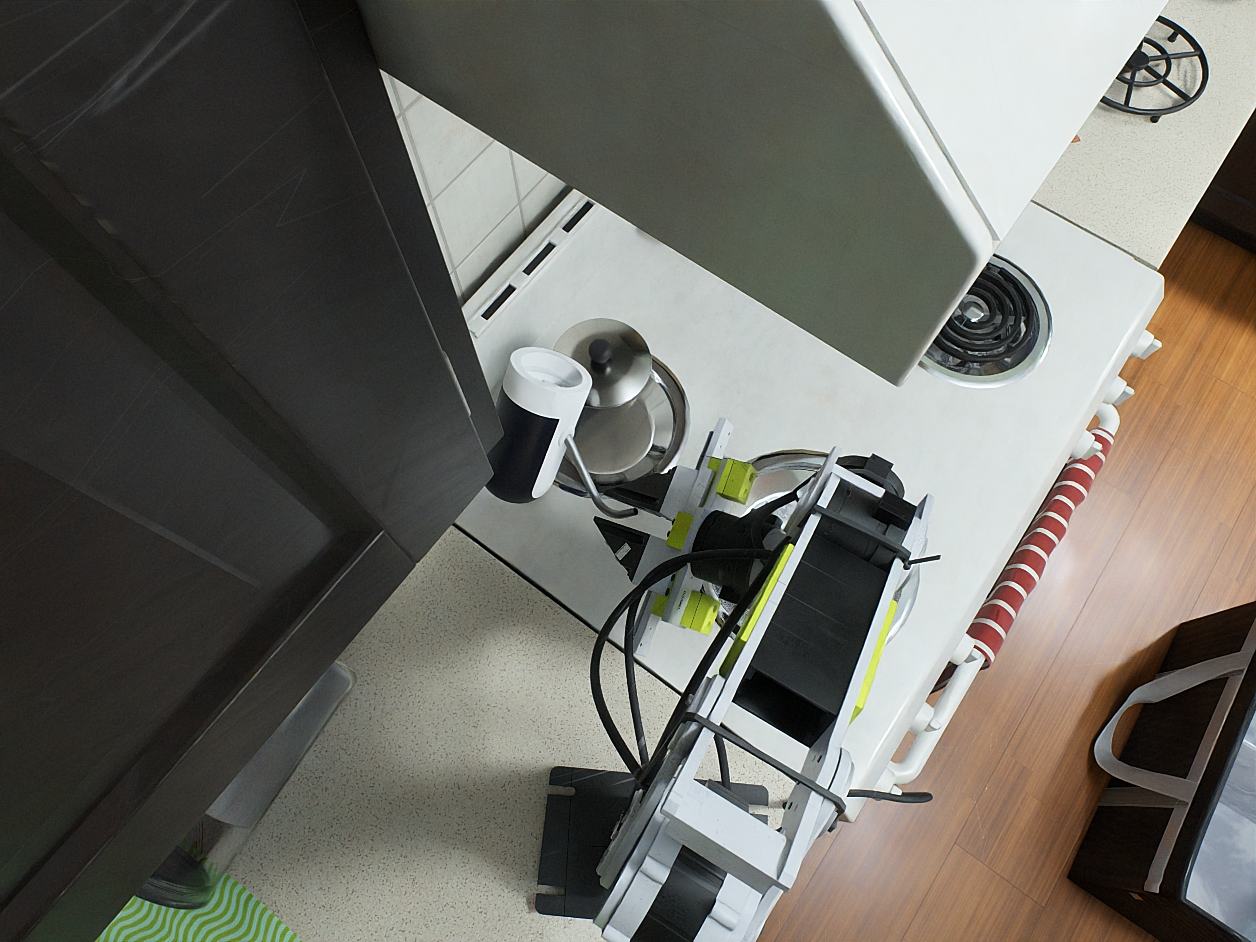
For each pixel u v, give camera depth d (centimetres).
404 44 20.6
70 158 14.0
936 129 13.7
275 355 21.4
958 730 170.0
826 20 12.7
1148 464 191.3
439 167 76.7
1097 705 171.9
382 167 23.7
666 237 20.1
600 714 54.4
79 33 13.0
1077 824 163.8
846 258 16.7
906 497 90.9
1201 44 115.1
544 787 80.0
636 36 15.4
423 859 77.7
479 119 21.2
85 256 15.8
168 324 18.2
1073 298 100.2
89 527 19.7
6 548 18.0
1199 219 214.1
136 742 27.9
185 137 15.6
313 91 17.5
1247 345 202.8
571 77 17.6
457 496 37.6
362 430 27.2
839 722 41.5
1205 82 110.0
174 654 26.0
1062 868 160.9
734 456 92.5
